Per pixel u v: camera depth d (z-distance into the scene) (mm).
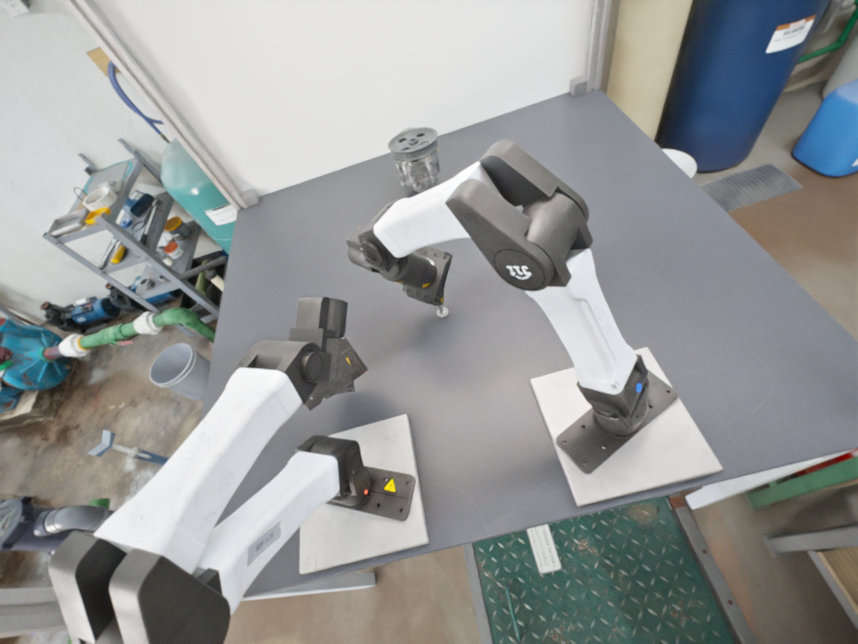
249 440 366
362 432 689
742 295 681
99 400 2129
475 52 1023
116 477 1826
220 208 1550
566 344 462
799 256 1631
